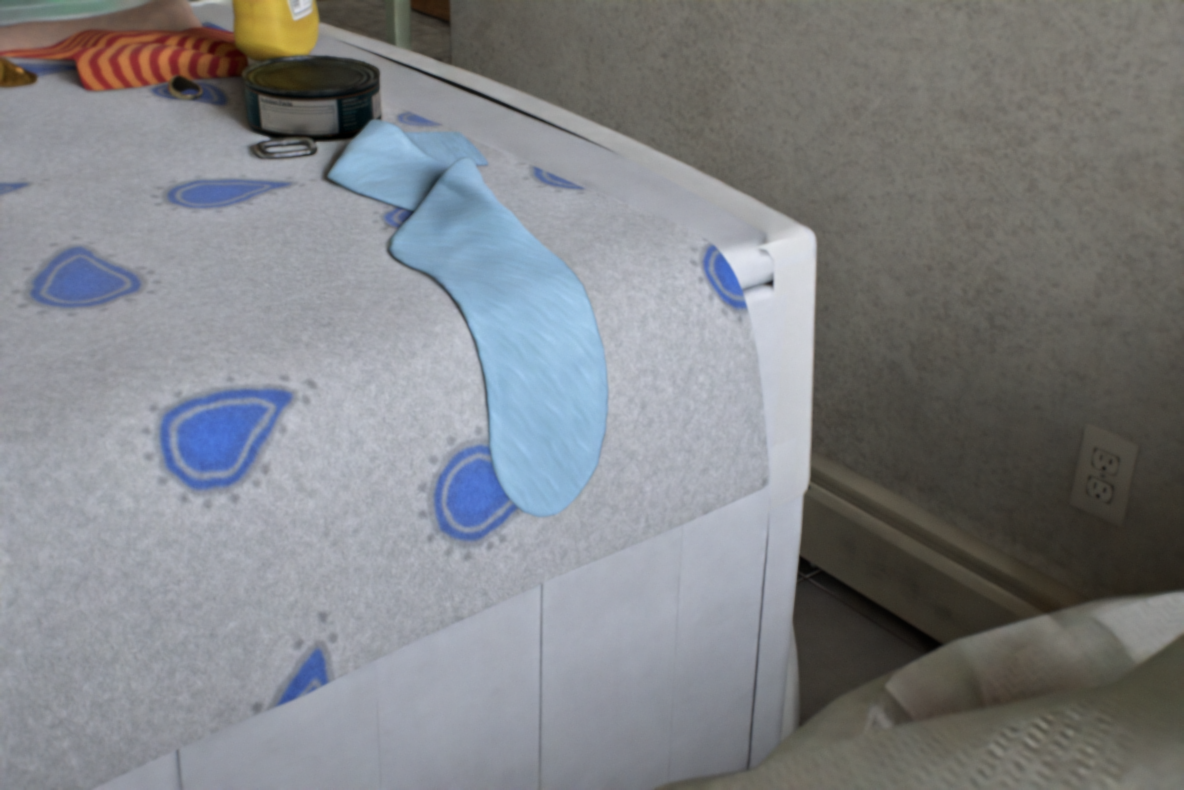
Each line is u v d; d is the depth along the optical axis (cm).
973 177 181.0
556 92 244.3
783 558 88.3
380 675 70.5
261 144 86.9
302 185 82.1
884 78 187.9
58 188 80.5
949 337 190.6
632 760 85.9
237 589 58.8
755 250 76.6
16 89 97.3
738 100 210.0
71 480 55.3
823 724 14.2
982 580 189.8
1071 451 180.5
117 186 80.8
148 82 99.0
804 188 204.1
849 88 192.9
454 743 75.7
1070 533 184.0
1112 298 170.3
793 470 85.6
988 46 174.6
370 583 62.7
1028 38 170.1
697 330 72.6
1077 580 185.3
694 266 73.7
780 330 79.9
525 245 72.2
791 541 88.1
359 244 74.2
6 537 53.7
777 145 206.1
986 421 189.6
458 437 64.6
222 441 58.5
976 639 15.0
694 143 220.0
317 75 91.9
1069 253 173.1
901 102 186.7
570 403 67.6
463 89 110.8
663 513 72.7
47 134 89.1
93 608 55.5
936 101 182.4
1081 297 173.5
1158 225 163.5
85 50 98.2
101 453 56.1
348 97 88.5
